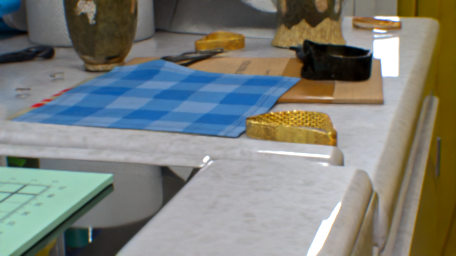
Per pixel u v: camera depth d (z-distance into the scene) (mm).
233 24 974
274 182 350
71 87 710
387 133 558
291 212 317
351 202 330
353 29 986
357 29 985
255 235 296
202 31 980
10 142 426
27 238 295
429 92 960
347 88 671
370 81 694
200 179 356
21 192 342
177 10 1001
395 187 489
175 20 1000
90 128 435
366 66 693
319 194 335
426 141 832
